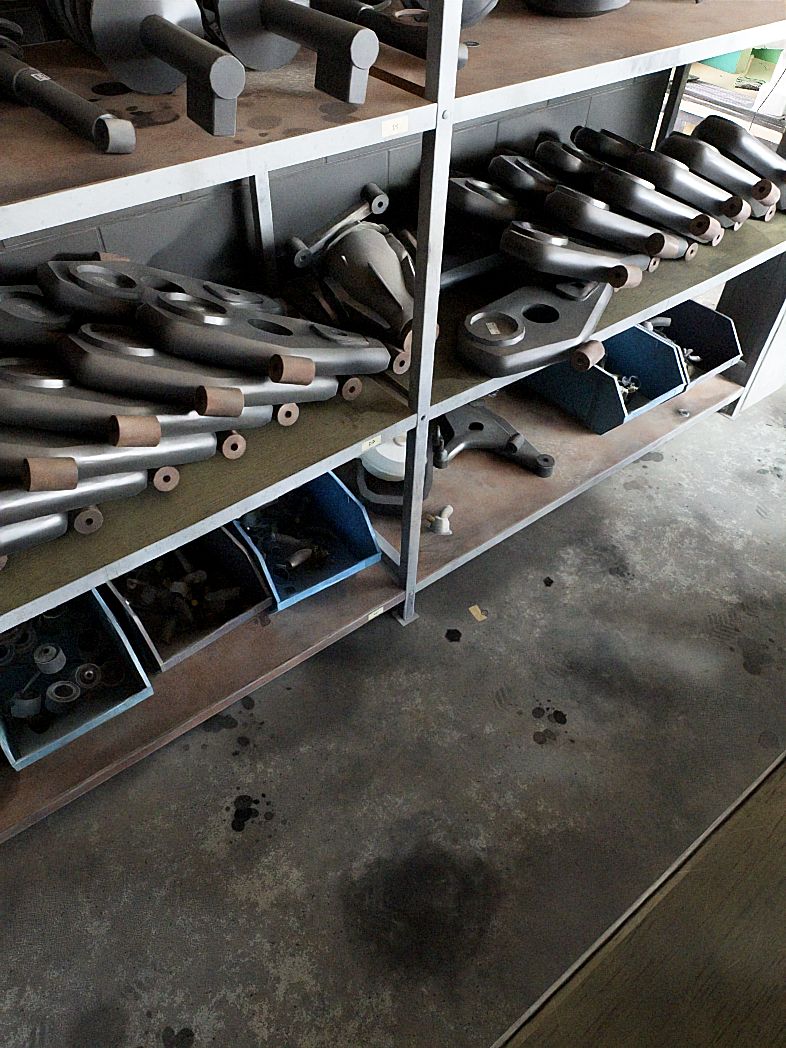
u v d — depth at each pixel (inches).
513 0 64.13
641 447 97.00
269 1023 56.96
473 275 76.98
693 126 198.54
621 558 90.85
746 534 94.15
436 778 70.85
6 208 33.71
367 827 67.48
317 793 69.57
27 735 66.61
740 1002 15.45
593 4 57.94
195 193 66.61
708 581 88.62
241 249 72.88
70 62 48.93
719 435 107.85
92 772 64.77
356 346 60.13
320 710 75.58
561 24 58.77
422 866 65.20
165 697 70.02
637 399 103.58
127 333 53.47
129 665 69.69
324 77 42.78
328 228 66.55
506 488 91.00
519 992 58.76
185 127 41.13
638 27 58.67
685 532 94.15
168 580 74.91
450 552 83.52
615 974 15.75
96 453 47.57
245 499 55.21
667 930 16.37
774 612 85.61
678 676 79.34
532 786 70.52
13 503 45.03
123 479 51.48
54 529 49.89
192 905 62.62
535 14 60.85
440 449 90.14
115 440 46.02
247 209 70.71
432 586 87.13
